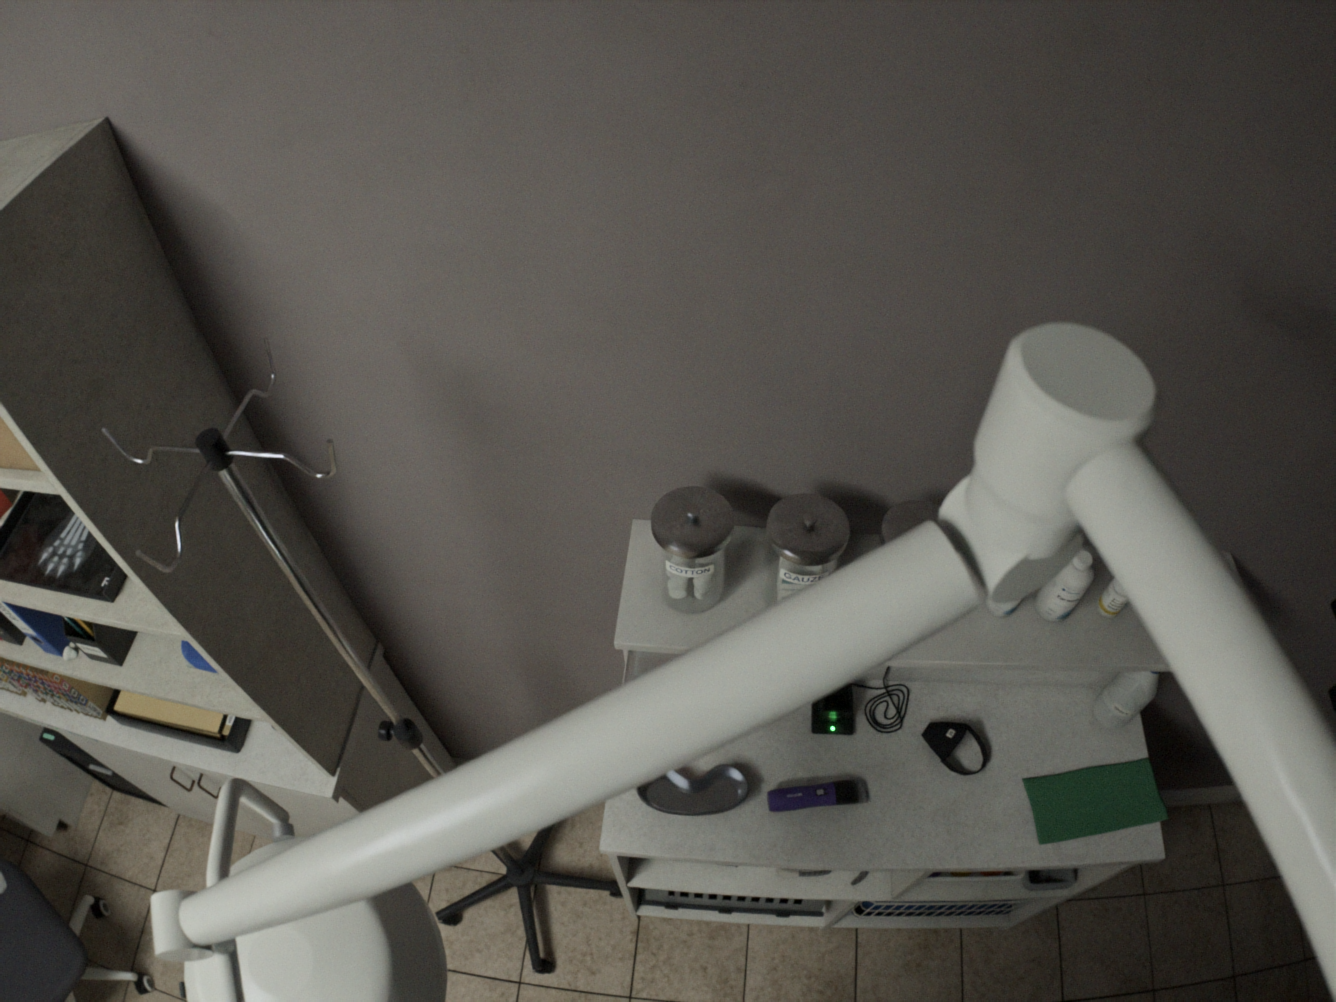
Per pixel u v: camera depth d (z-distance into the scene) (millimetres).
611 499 1195
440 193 815
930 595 334
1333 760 178
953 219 778
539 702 1819
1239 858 1998
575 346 970
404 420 1104
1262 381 873
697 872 1680
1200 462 1000
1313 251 718
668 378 996
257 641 1185
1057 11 593
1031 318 860
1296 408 897
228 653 1101
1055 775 1381
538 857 2094
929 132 707
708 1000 1884
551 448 1120
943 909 1785
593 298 910
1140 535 244
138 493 887
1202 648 217
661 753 349
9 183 651
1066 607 1045
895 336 906
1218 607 218
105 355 806
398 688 1787
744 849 1329
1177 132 656
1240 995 1704
